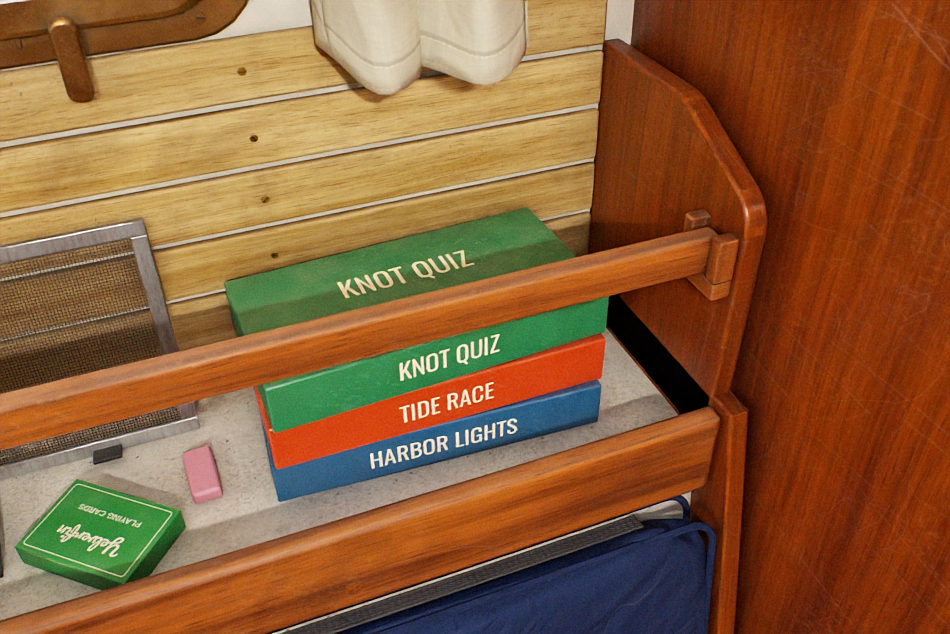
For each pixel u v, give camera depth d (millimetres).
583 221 769
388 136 649
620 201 712
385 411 610
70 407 464
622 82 663
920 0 422
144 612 525
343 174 654
